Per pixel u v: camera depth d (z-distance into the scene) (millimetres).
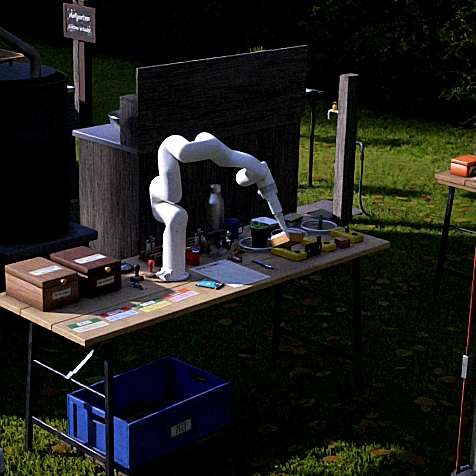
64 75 6555
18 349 6187
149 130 6832
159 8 14235
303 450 5270
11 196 6371
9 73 6399
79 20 9136
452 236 8263
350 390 5867
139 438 4957
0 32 6049
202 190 7278
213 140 4891
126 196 7000
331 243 5507
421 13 11357
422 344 6438
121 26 14799
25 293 4759
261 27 13114
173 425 5090
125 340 6349
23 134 6284
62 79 6575
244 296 7057
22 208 6408
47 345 6298
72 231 6718
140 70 6679
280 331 6102
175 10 14043
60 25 15675
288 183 7823
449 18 11351
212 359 6180
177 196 4969
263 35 13117
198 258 5252
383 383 5926
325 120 11589
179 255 5049
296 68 7583
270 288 7188
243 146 7440
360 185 8487
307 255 5398
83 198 7305
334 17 12043
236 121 7314
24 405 5600
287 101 7597
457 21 11294
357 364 5755
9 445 5246
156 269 5200
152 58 14507
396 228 8304
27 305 4759
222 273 5171
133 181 6926
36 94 6259
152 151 6916
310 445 5312
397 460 5171
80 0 9104
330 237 5691
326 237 5690
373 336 6454
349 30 12244
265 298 6969
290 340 6376
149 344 6321
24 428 5349
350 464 5137
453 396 5803
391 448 5270
